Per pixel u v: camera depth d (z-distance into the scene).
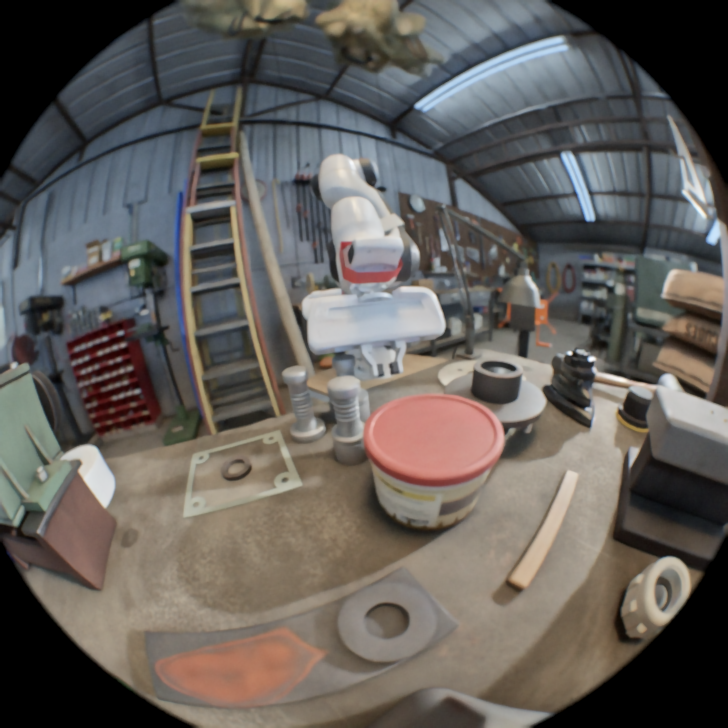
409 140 2.638
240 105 1.279
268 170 1.921
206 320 1.616
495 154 2.531
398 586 0.097
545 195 3.056
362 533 0.163
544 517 0.132
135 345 1.516
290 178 2.079
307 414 0.305
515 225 4.531
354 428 0.249
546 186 2.770
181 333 1.709
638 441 0.146
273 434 0.322
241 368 1.430
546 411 0.287
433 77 1.270
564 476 0.159
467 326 0.555
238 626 0.068
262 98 1.455
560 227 3.966
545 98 0.881
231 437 0.316
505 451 0.232
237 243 1.317
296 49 0.845
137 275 1.097
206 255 1.420
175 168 1.368
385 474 0.149
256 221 1.579
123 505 0.142
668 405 0.066
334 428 0.268
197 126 1.228
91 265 0.995
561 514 0.120
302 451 0.284
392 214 0.432
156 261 1.380
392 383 0.471
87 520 0.069
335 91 1.726
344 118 2.071
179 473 0.225
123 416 1.415
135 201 1.179
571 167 1.800
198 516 0.166
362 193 0.428
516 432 0.260
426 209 2.968
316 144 2.068
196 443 0.295
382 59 0.538
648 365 1.112
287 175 2.047
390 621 0.077
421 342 3.035
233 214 1.263
